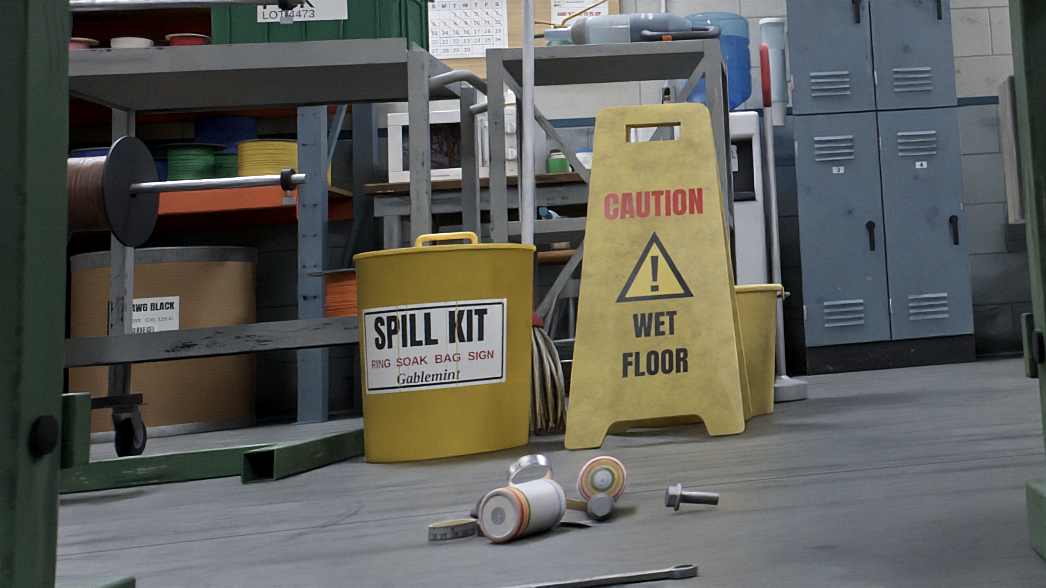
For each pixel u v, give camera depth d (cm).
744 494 147.7
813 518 125.1
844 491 143.1
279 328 285.1
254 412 473.0
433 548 128.2
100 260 445.6
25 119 83.3
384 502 173.9
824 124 490.5
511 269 251.8
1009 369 404.8
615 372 234.1
